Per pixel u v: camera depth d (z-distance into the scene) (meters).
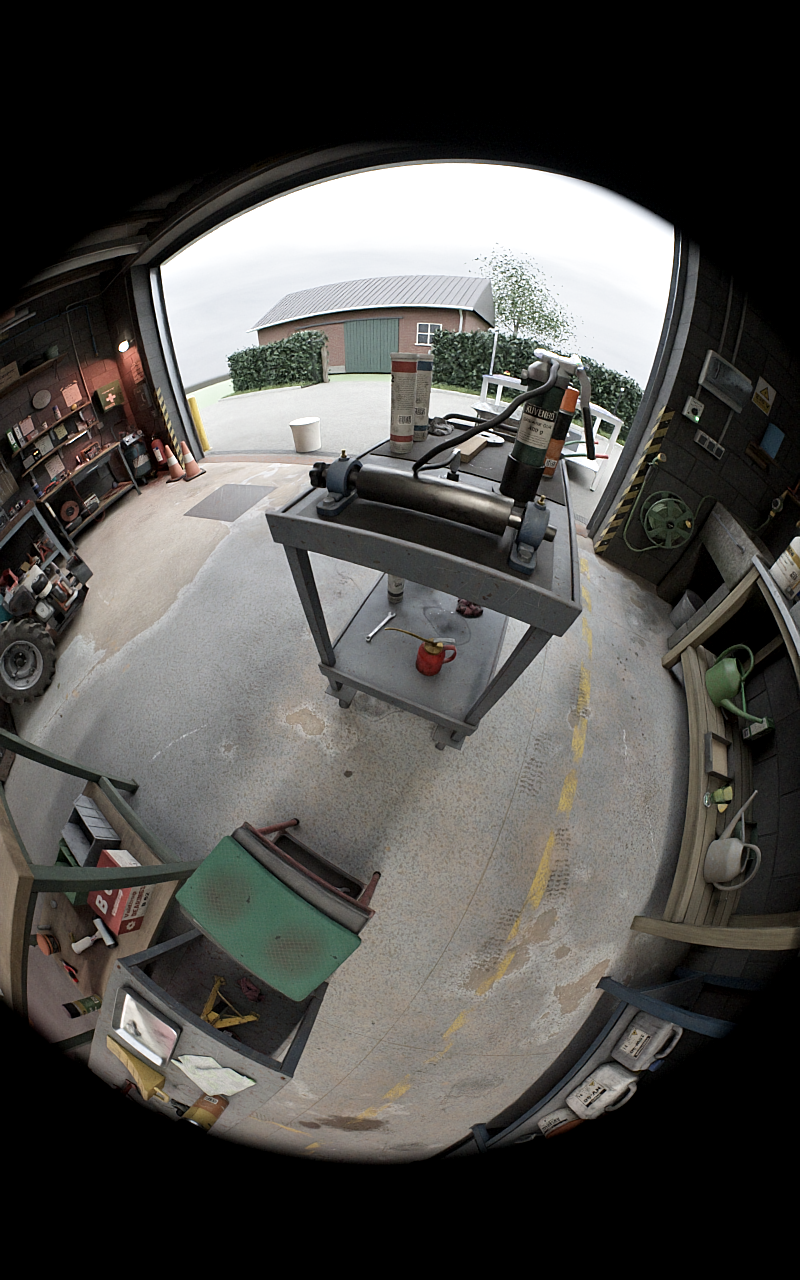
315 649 1.241
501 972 0.539
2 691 0.702
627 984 0.349
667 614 1.410
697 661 0.933
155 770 0.921
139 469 2.380
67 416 1.133
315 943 0.342
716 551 0.870
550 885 0.716
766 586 0.467
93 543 1.938
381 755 1.006
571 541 0.411
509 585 0.332
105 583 1.558
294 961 0.315
